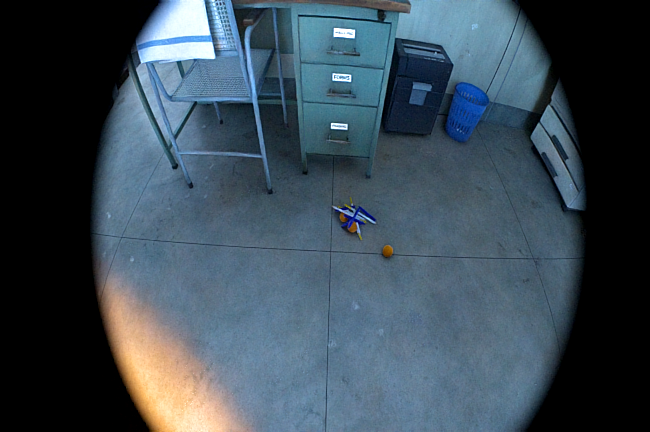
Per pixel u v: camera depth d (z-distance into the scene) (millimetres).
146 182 1255
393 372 857
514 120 1772
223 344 865
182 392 762
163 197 1206
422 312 981
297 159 1409
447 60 1245
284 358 860
